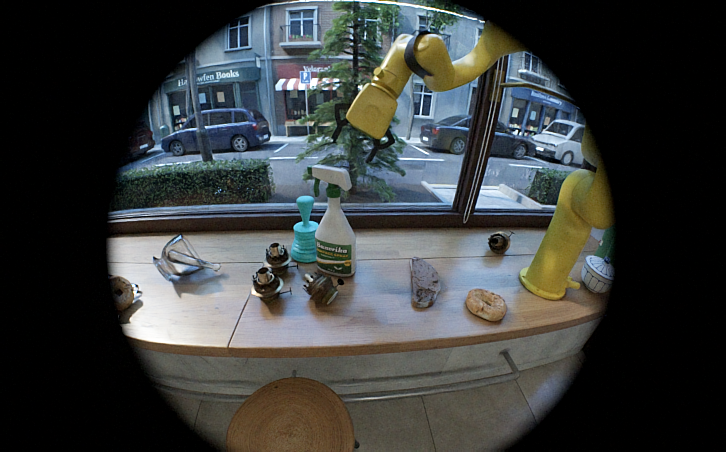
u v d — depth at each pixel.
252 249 0.664
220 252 0.644
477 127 0.661
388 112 0.503
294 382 0.569
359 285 0.544
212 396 0.777
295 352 0.402
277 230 0.769
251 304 0.479
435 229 0.810
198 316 0.439
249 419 0.478
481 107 0.629
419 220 0.802
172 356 0.834
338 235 0.508
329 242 0.521
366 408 1.000
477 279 0.574
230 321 0.436
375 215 0.777
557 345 1.068
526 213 0.842
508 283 0.561
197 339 0.392
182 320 0.426
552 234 0.477
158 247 0.652
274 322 0.441
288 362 0.885
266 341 0.403
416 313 0.474
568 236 0.443
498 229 0.828
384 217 0.784
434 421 0.946
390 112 0.504
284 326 0.435
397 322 0.452
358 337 0.420
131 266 0.560
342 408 0.519
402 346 0.419
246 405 0.505
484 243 0.734
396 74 0.463
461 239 0.753
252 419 0.479
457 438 0.874
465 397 1.038
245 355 0.399
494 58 0.386
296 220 0.762
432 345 0.427
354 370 0.954
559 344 1.067
